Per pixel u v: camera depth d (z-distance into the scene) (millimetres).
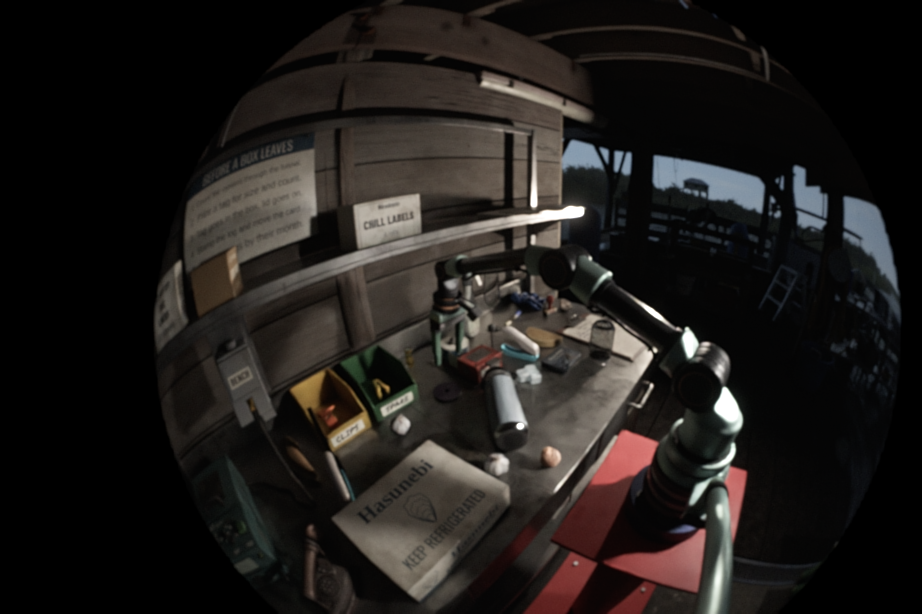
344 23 340
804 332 2432
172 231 237
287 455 551
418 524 443
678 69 1213
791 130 1280
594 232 4174
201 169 245
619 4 630
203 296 335
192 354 431
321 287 770
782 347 2862
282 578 298
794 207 3338
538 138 1327
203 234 365
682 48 871
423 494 500
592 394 885
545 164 1436
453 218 1103
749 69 707
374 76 615
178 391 372
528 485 616
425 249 1047
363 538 398
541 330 1159
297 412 742
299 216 601
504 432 656
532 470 652
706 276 3274
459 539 426
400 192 886
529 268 499
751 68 692
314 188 606
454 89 868
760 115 1412
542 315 1344
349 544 441
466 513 473
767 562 907
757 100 1112
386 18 455
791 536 979
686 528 425
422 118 761
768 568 869
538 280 1697
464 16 663
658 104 2108
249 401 360
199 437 446
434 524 447
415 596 347
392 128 764
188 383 418
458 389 877
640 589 990
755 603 682
